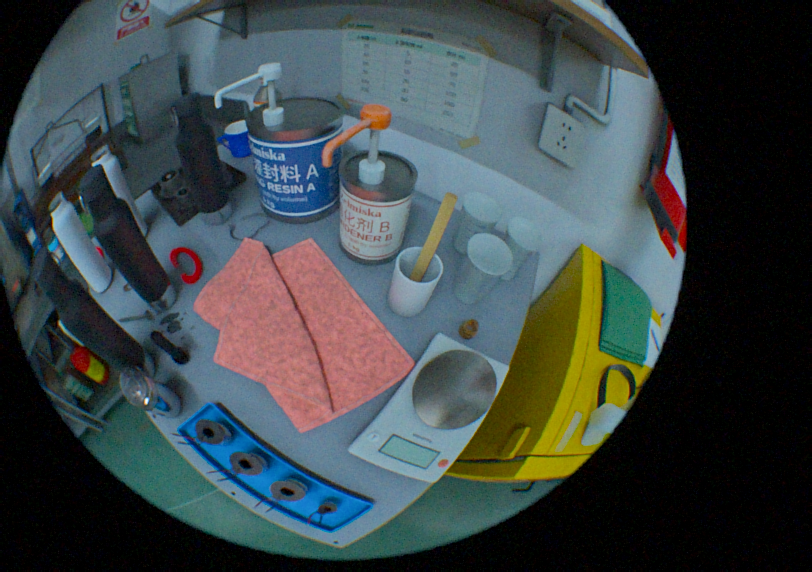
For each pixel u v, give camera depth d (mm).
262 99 542
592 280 294
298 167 434
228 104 815
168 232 494
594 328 226
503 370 268
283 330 333
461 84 400
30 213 339
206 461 184
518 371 372
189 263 441
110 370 680
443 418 224
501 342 335
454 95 423
